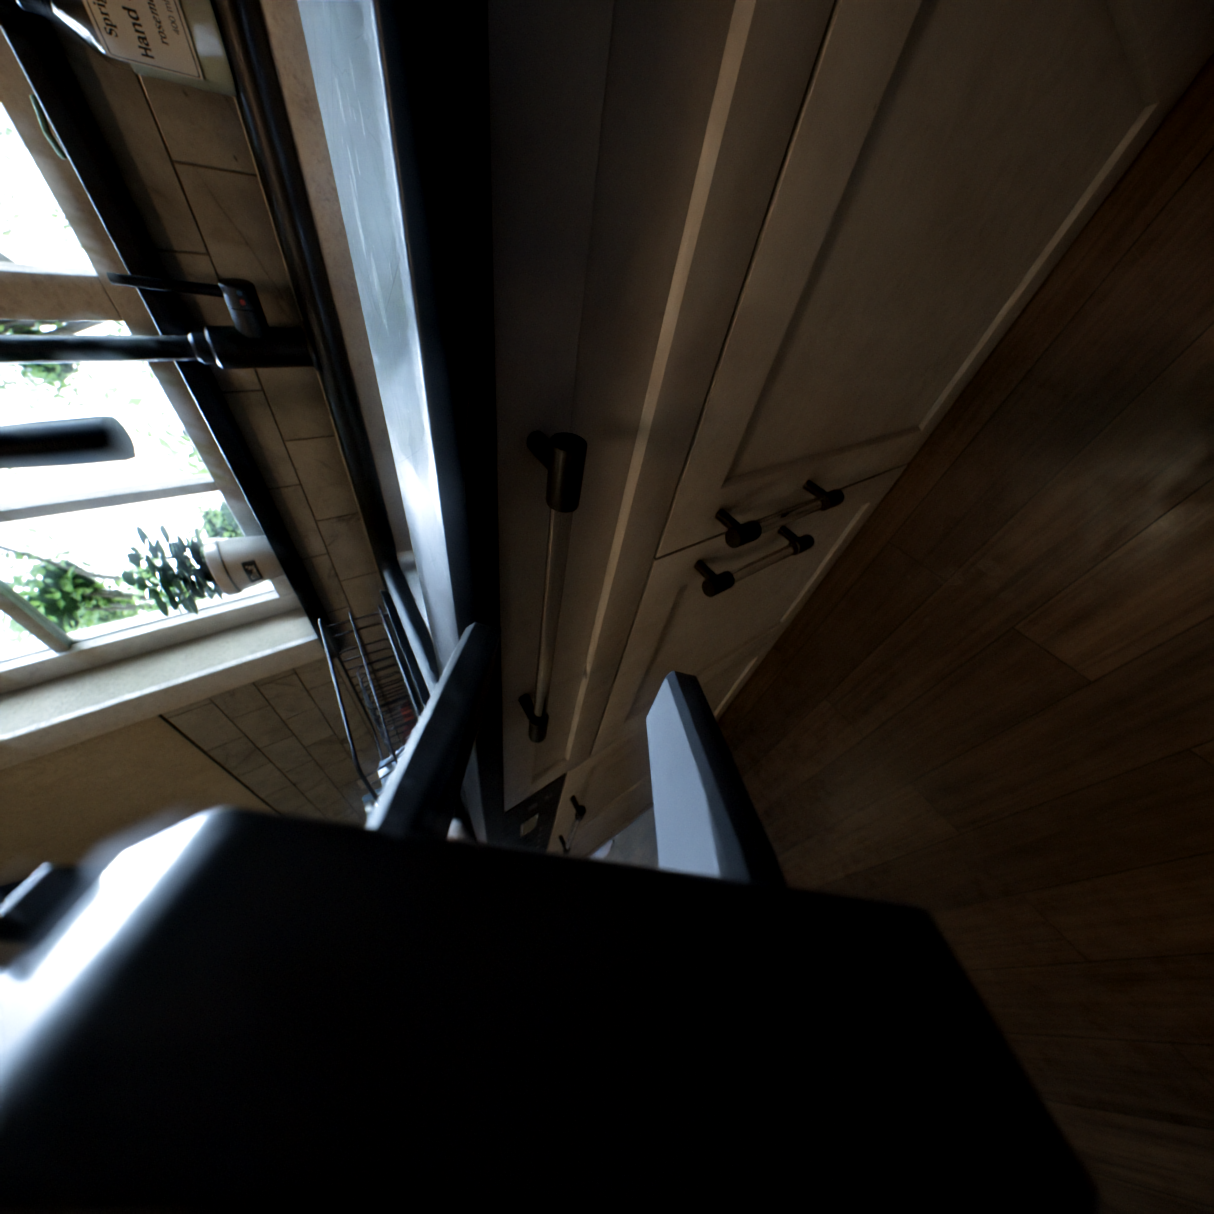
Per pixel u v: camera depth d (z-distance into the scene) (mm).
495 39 123
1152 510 562
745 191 202
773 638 991
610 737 695
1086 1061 823
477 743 364
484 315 148
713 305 236
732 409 308
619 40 145
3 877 860
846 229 267
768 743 1308
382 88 103
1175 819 628
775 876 65
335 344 519
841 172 227
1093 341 562
